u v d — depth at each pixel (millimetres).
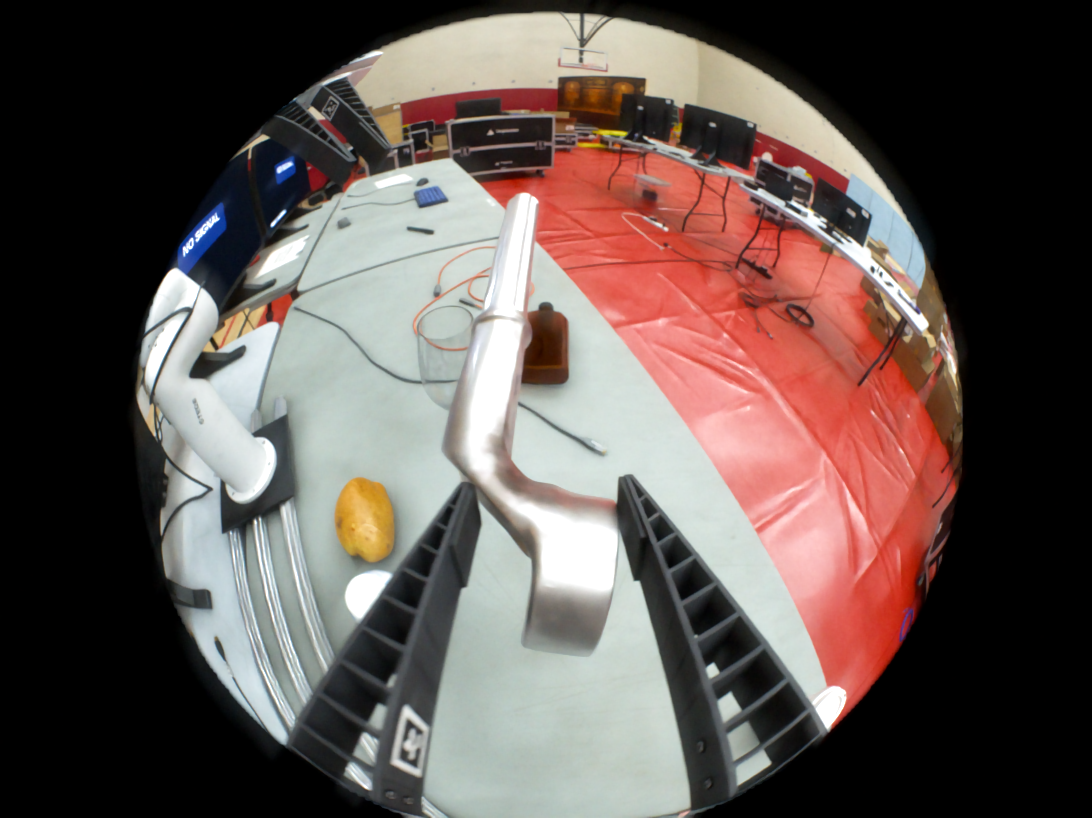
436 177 1540
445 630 74
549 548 97
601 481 480
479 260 856
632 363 623
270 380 592
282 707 225
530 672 329
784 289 2364
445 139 4887
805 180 2923
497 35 6293
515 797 219
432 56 6504
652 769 242
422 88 7934
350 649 52
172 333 204
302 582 349
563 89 8423
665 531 90
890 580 928
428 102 8620
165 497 384
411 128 7000
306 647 311
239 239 703
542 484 122
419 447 505
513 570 403
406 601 76
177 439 485
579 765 254
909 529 1067
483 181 3823
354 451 497
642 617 368
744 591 380
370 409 547
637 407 561
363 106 109
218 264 588
